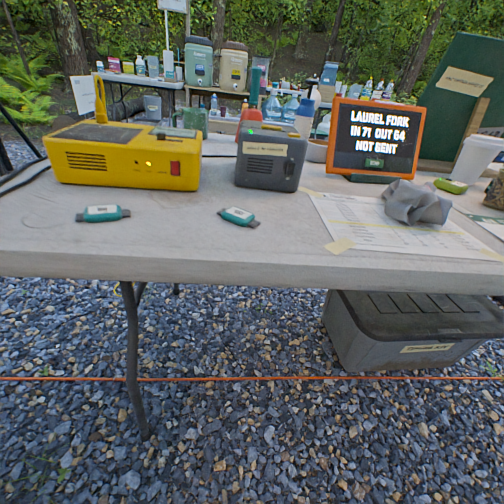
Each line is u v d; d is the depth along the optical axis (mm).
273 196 512
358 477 762
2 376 887
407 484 763
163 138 474
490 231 485
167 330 1101
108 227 356
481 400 1009
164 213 406
